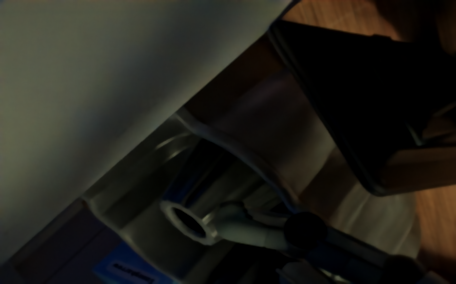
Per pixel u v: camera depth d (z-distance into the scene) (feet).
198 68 0.984
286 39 1.072
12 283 2.931
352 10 1.462
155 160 2.175
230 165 1.748
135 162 2.135
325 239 1.122
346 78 1.088
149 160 2.160
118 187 2.135
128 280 2.306
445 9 1.321
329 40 1.168
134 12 0.870
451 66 1.169
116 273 2.350
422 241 1.923
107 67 0.864
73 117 0.855
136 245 2.156
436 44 1.395
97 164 0.934
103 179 2.110
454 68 1.166
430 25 1.369
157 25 0.893
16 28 0.800
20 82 0.805
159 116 0.989
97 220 3.104
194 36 0.940
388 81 1.147
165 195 1.772
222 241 2.164
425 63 1.166
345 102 1.078
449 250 1.879
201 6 0.929
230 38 1.002
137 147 2.141
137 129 0.959
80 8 0.833
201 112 1.460
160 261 2.159
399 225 1.581
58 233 3.113
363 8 1.440
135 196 2.163
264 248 2.138
